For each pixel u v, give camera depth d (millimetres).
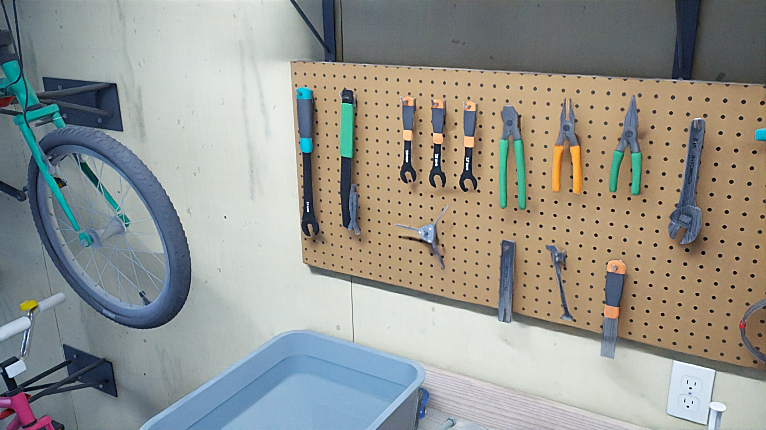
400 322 1571
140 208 1941
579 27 1178
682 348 1221
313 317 1711
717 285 1159
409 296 1536
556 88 1203
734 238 1123
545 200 1275
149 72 1761
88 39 1847
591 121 1188
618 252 1231
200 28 1627
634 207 1193
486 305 1408
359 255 1544
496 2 1240
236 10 1555
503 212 1327
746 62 1064
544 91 1216
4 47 1475
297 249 1672
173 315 1538
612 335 1246
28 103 1495
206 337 1956
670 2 1094
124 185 1949
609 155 1189
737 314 1155
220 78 1641
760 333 1145
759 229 1100
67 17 1865
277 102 1571
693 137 1080
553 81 1202
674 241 1174
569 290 1302
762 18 1036
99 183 1580
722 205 1118
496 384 1479
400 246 1478
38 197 1620
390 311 1577
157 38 1711
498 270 1370
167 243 1422
